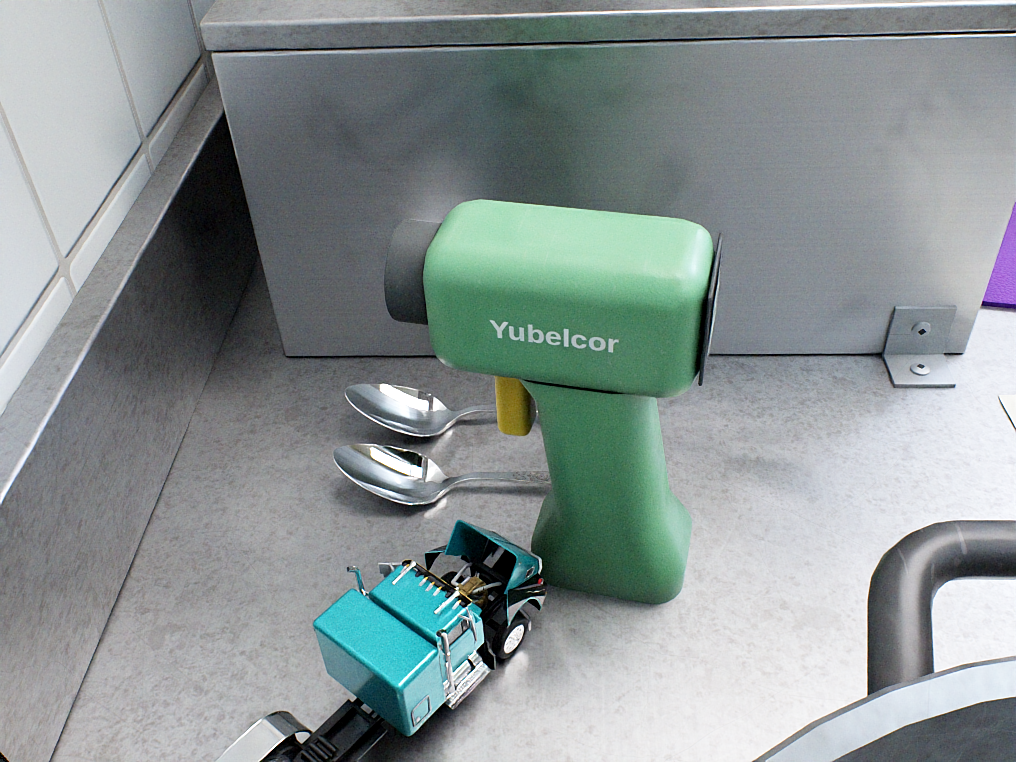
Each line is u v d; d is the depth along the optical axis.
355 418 0.466
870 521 0.405
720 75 0.395
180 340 0.456
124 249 0.418
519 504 0.421
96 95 0.418
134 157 0.454
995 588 0.378
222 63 0.401
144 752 0.342
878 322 0.470
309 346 0.496
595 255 0.296
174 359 0.449
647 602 0.379
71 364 0.361
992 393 0.459
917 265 0.448
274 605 0.387
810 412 0.455
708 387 0.471
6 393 0.350
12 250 0.354
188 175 0.467
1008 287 0.514
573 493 0.358
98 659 0.372
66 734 0.349
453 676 0.337
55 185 0.384
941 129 0.405
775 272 0.454
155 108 0.478
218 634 0.378
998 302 0.505
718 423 0.452
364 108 0.411
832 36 0.384
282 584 0.394
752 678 0.353
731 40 0.386
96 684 0.364
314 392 0.481
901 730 0.149
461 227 0.311
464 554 0.370
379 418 0.448
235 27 0.391
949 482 0.419
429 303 0.314
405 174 0.430
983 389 0.461
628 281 0.290
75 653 0.358
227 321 0.519
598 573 0.376
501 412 0.355
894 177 0.420
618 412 0.327
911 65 0.388
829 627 0.368
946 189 0.423
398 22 0.387
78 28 0.403
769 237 0.442
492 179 0.430
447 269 0.303
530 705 0.349
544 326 0.304
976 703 0.151
